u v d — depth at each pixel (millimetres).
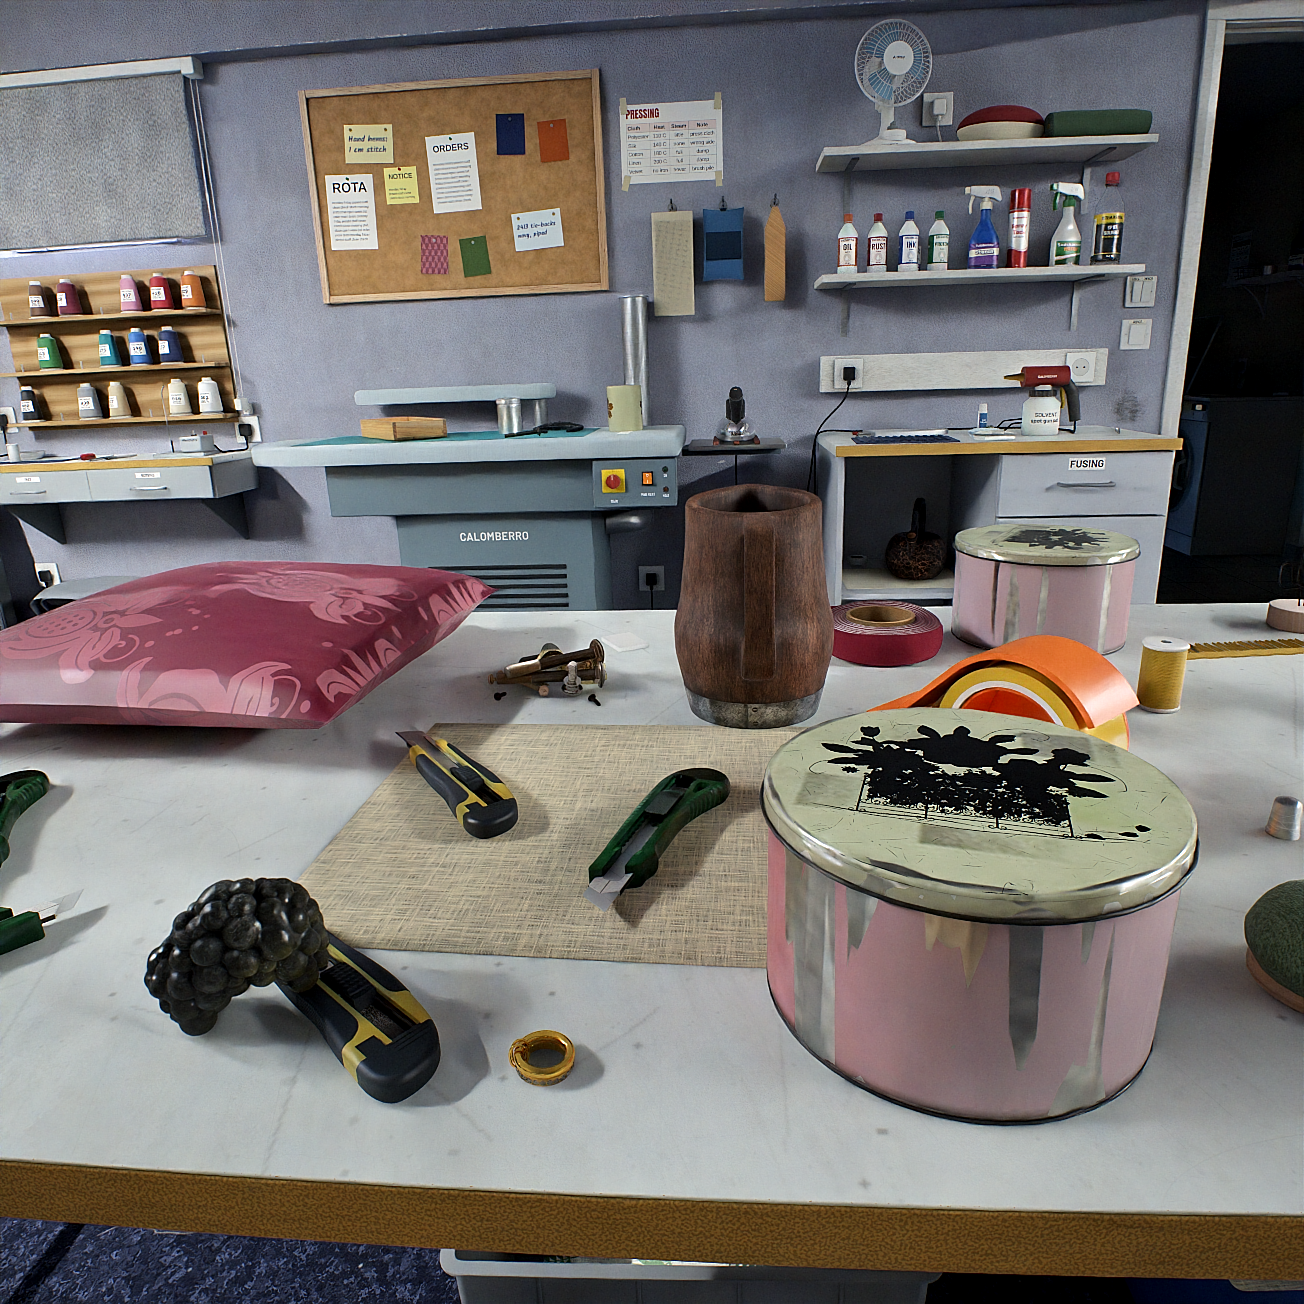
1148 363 2643
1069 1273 304
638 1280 848
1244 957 417
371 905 484
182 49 2519
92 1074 370
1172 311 2595
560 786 619
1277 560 4680
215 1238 1135
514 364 2791
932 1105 334
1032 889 300
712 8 2390
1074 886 300
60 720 693
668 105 2540
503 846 542
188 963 375
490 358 2791
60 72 2570
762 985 413
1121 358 2645
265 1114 347
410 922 468
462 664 894
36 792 620
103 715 679
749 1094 350
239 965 375
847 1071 353
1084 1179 306
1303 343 4555
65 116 2617
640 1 2398
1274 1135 320
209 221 2732
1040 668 506
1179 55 2400
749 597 632
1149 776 376
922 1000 323
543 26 2446
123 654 693
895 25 2435
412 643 798
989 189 2412
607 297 2710
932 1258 306
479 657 915
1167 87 2426
